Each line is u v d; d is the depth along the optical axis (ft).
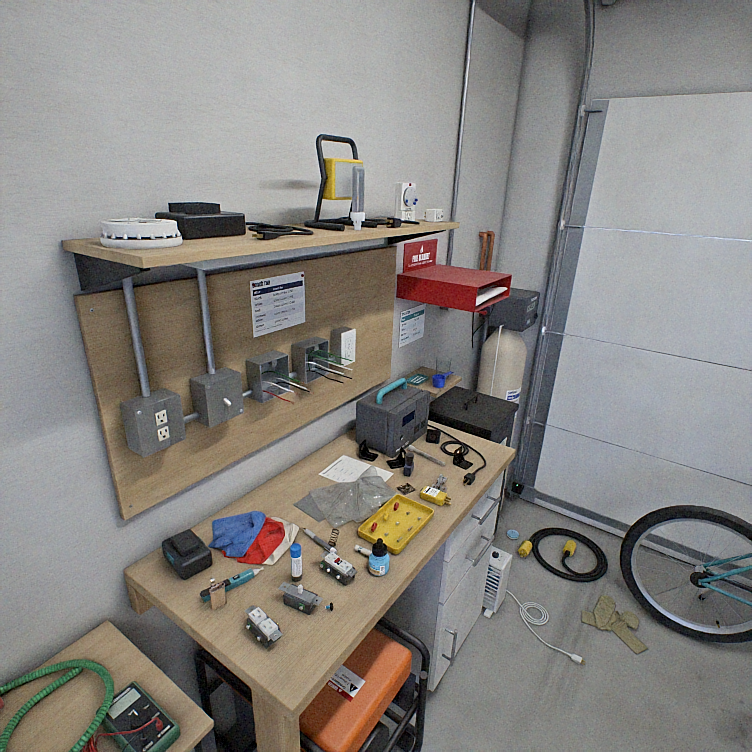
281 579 3.714
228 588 3.584
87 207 2.906
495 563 6.774
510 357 7.853
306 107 4.113
